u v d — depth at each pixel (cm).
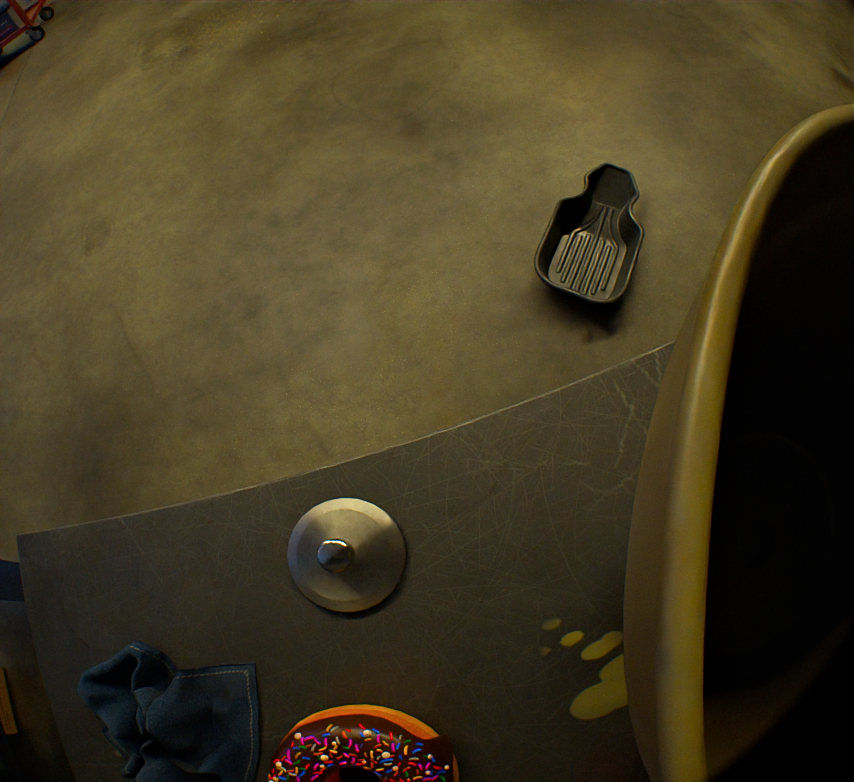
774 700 12.7
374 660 25.4
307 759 19.5
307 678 25.6
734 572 20.9
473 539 27.2
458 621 25.4
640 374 28.6
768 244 12.4
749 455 23.7
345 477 30.5
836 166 10.7
